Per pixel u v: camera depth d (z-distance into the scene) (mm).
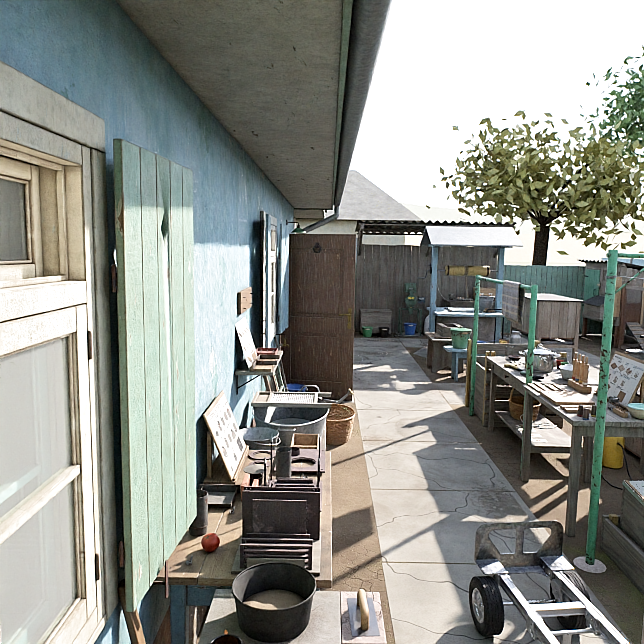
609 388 4054
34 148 1072
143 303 1511
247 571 1755
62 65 1234
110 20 1494
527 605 2482
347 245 6618
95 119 1335
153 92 1868
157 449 1637
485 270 9671
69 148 1216
